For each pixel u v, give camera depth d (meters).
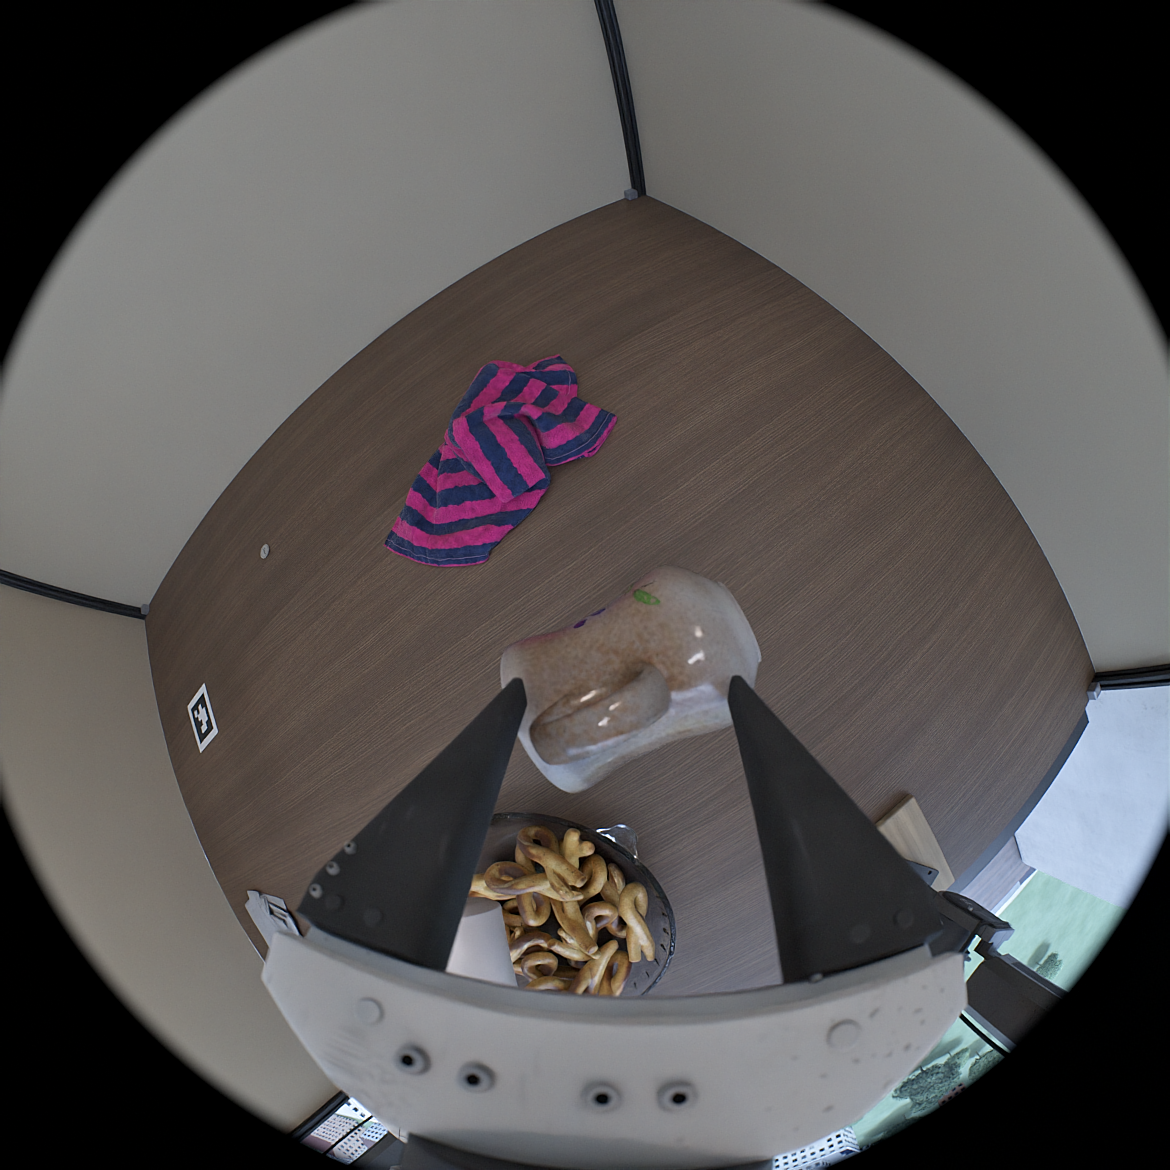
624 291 0.504
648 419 0.452
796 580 0.388
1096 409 0.162
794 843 0.075
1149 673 0.154
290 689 0.470
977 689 0.321
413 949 0.057
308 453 0.552
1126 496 0.161
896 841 0.299
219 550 0.562
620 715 0.119
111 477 0.366
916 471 0.383
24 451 0.167
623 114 0.384
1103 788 0.378
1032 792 0.269
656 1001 0.051
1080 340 0.140
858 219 0.294
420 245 0.479
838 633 0.370
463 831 0.089
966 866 0.274
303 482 0.540
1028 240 0.126
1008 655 0.318
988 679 0.320
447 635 0.442
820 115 0.198
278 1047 0.243
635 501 0.435
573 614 0.422
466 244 0.522
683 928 0.332
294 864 0.418
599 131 0.412
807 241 0.390
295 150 0.223
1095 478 0.200
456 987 0.053
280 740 0.459
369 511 0.498
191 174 0.144
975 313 0.250
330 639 0.472
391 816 0.088
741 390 0.440
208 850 0.452
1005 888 0.781
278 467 0.563
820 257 0.395
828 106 0.179
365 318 0.537
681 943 0.328
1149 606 0.154
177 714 0.520
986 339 0.259
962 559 0.353
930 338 0.335
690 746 0.375
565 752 0.122
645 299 0.494
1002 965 0.092
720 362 0.453
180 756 0.502
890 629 0.359
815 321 0.444
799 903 0.062
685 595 0.153
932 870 0.275
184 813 0.467
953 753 0.314
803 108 0.204
